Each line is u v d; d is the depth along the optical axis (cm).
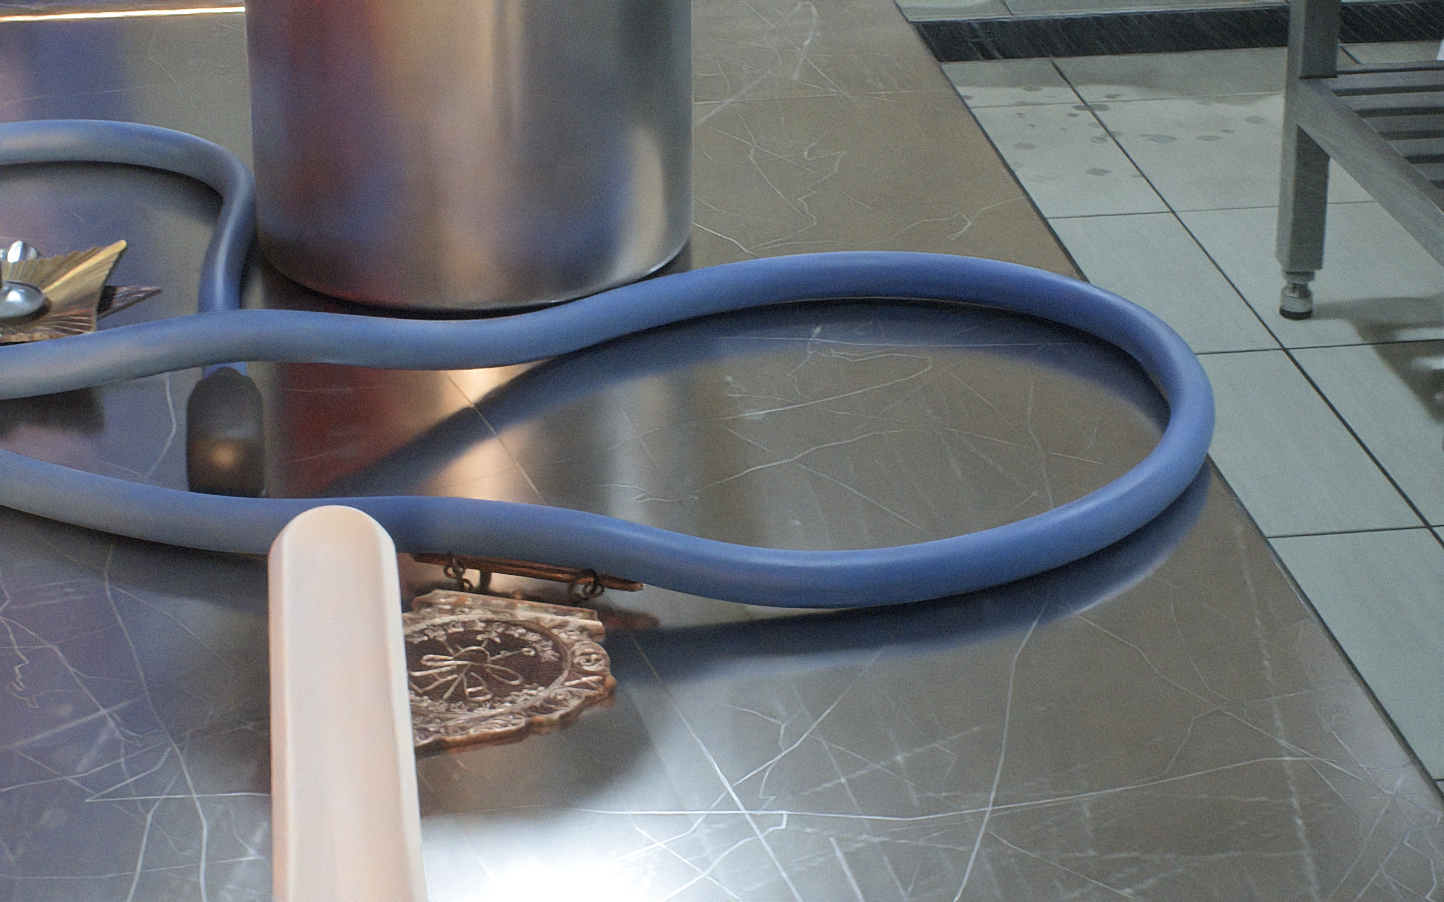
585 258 51.0
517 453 45.4
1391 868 34.4
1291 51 286.9
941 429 46.2
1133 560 41.9
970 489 44.2
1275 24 393.6
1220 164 338.5
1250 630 40.0
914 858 34.7
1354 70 287.8
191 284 52.2
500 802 35.9
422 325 46.7
